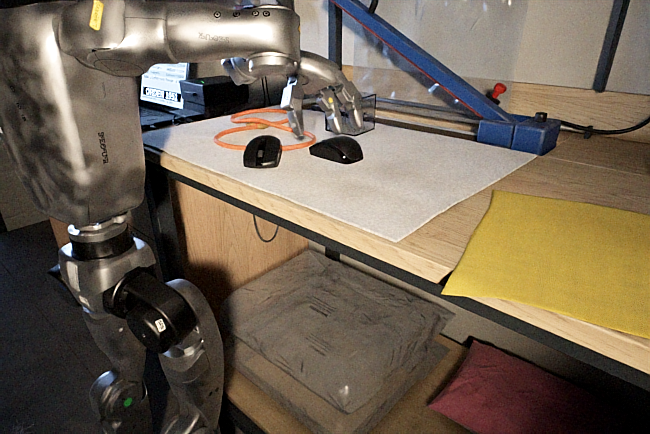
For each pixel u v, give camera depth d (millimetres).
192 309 707
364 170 701
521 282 417
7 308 1791
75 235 659
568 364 1157
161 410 1333
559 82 948
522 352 1241
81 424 1289
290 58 502
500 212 560
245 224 1369
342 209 565
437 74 907
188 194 1177
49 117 524
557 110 937
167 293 687
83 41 481
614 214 554
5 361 1521
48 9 488
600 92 851
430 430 1032
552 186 646
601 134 897
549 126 791
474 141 908
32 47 487
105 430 993
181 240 1205
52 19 486
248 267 1437
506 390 1008
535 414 949
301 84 688
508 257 460
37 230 2424
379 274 1528
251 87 1656
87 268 661
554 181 665
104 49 480
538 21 936
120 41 481
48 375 1462
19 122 560
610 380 1095
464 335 1362
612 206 580
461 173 688
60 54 495
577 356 420
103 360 1524
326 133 910
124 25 484
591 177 680
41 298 1852
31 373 1470
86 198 583
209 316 738
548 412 958
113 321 852
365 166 718
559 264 447
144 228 1207
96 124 554
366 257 572
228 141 853
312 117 1045
